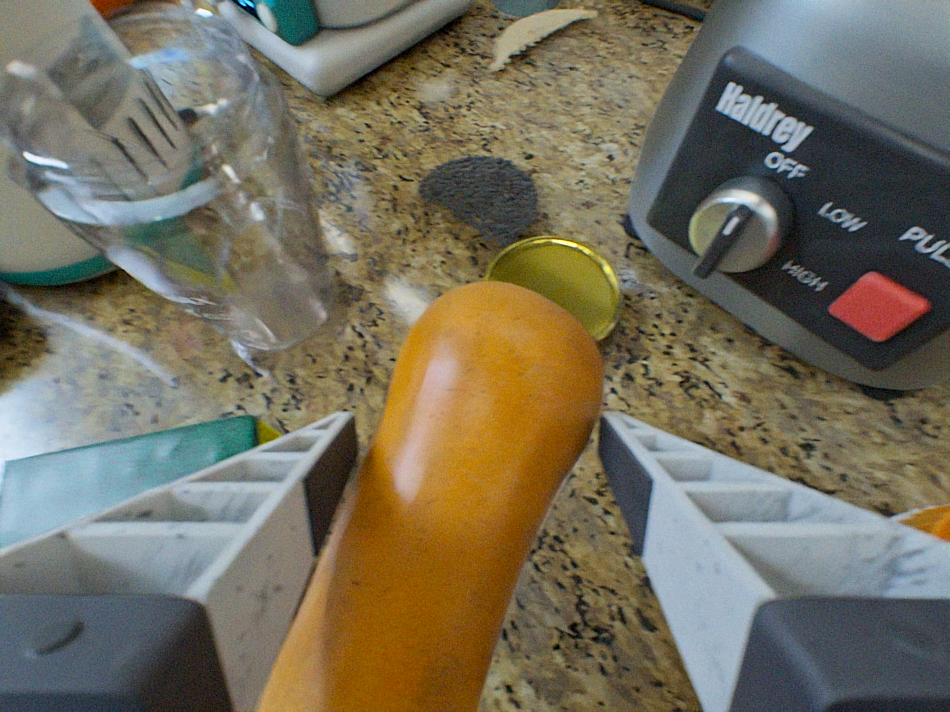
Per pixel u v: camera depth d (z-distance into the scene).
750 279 0.204
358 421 0.222
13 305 0.257
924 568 0.067
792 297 0.195
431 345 0.114
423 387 0.112
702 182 0.193
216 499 0.084
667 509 0.082
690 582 0.073
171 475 0.180
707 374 0.226
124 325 0.249
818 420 0.215
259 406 0.227
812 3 0.143
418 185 0.284
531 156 0.291
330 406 0.226
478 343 0.108
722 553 0.064
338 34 0.297
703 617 0.069
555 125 0.302
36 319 0.252
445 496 0.103
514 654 0.180
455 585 0.099
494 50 0.337
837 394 0.220
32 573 0.068
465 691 0.099
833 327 0.190
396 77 0.328
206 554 0.071
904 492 0.200
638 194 0.239
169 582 0.073
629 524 0.099
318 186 0.287
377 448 0.116
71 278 0.245
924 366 0.187
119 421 0.226
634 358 0.231
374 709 0.091
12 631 0.052
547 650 0.180
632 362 0.230
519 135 0.299
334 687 0.093
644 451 0.097
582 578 0.191
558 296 0.231
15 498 0.179
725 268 0.191
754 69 0.158
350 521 0.109
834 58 0.145
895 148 0.144
